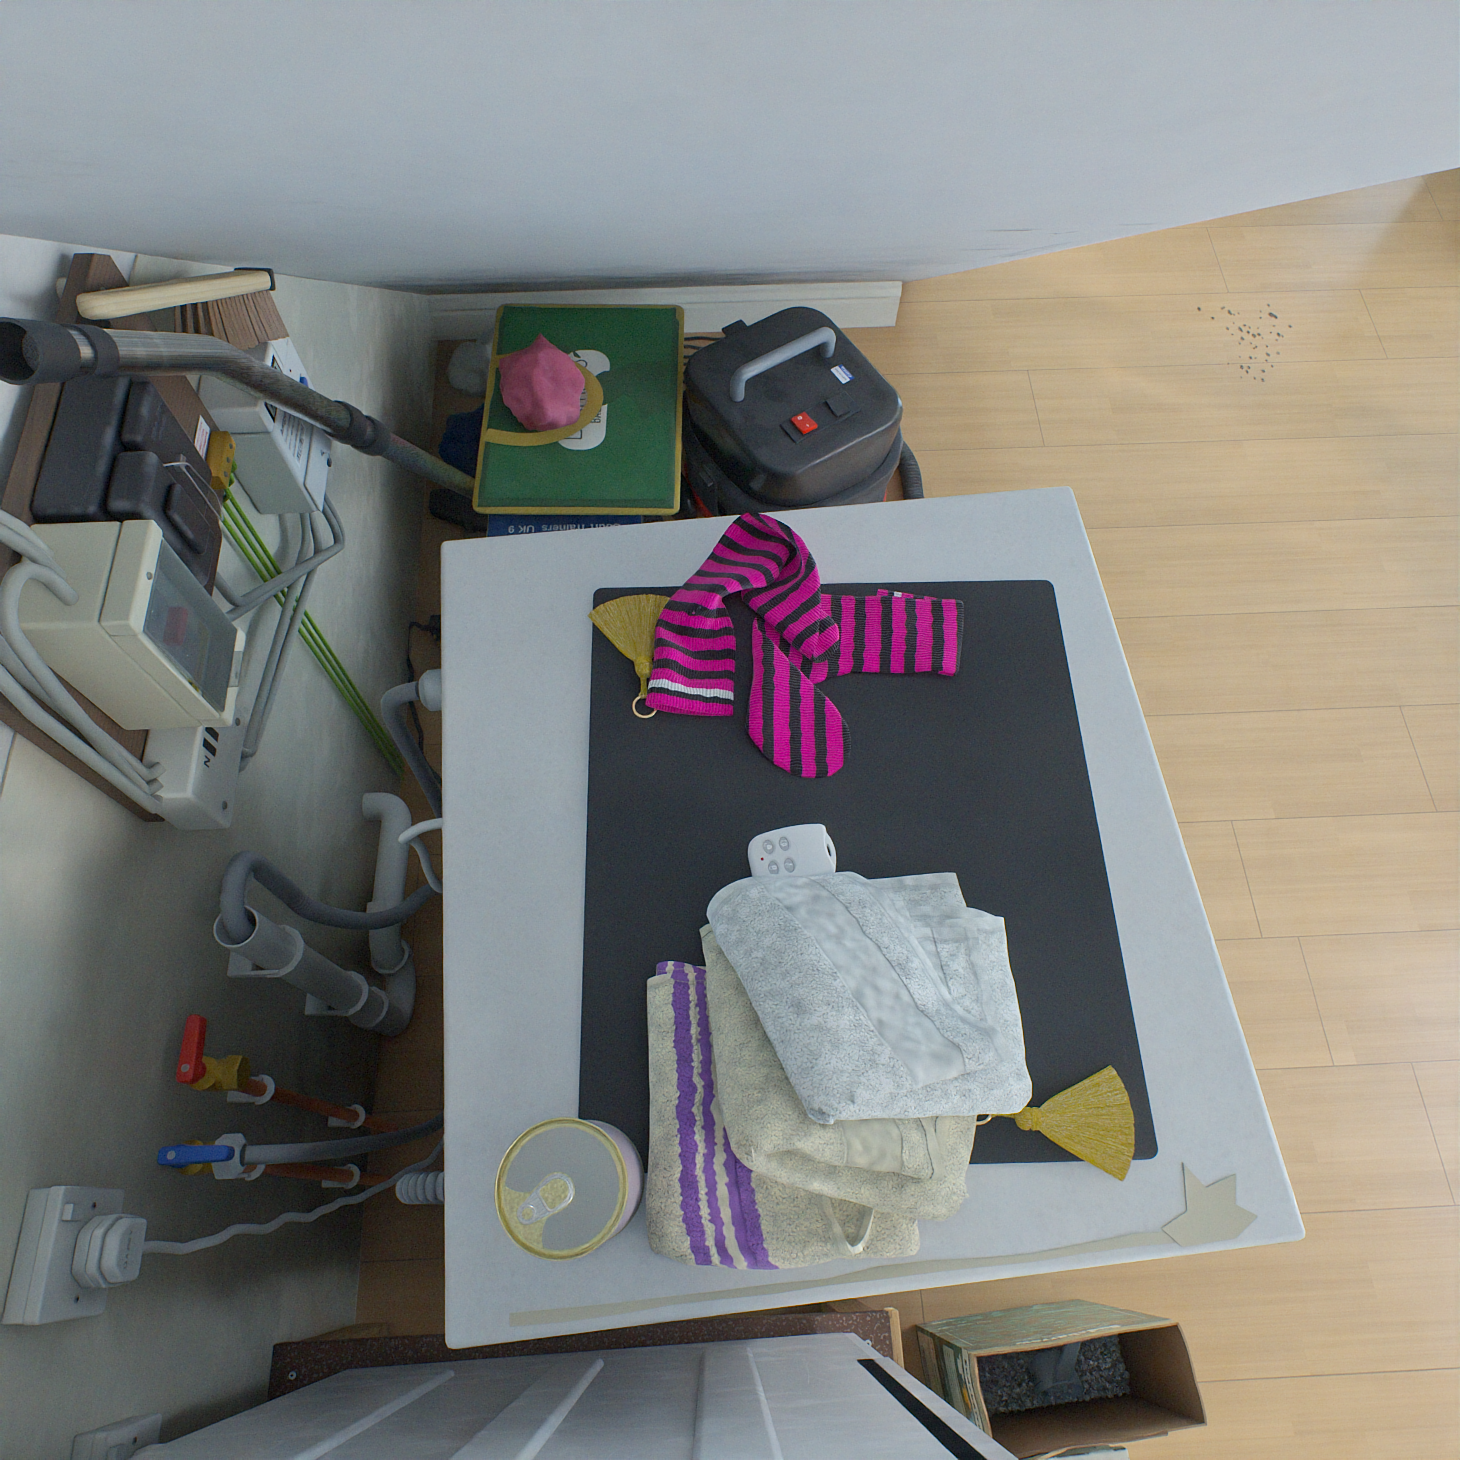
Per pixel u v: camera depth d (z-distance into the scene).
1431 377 2.073
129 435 0.757
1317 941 1.604
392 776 1.662
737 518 0.867
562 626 0.847
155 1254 0.901
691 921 0.742
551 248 1.028
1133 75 0.367
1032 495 0.902
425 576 1.872
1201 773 1.719
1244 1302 1.402
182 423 0.954
